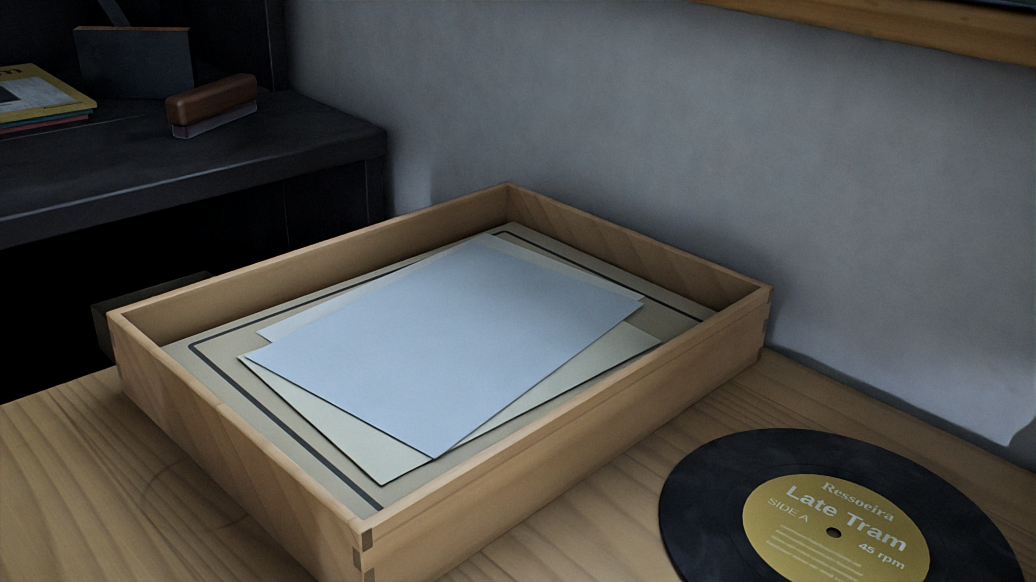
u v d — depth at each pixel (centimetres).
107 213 69.4
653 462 49.2
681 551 42.9
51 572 40.6
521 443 42.0
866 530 44.6
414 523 38.3
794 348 60.6
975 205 48.9
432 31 79.0
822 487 47.4
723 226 62.0
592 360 52.8
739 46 56.8
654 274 62.8
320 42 93.2
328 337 53.9
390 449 44.7
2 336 111.5
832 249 56.2
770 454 49.8
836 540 43.9
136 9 108.8
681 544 43.3
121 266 119.6
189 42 89.0
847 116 52.8
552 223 68.5
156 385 48.4
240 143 80.3
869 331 56.0
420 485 42.6
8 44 100.6
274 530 42.6
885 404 54.9
